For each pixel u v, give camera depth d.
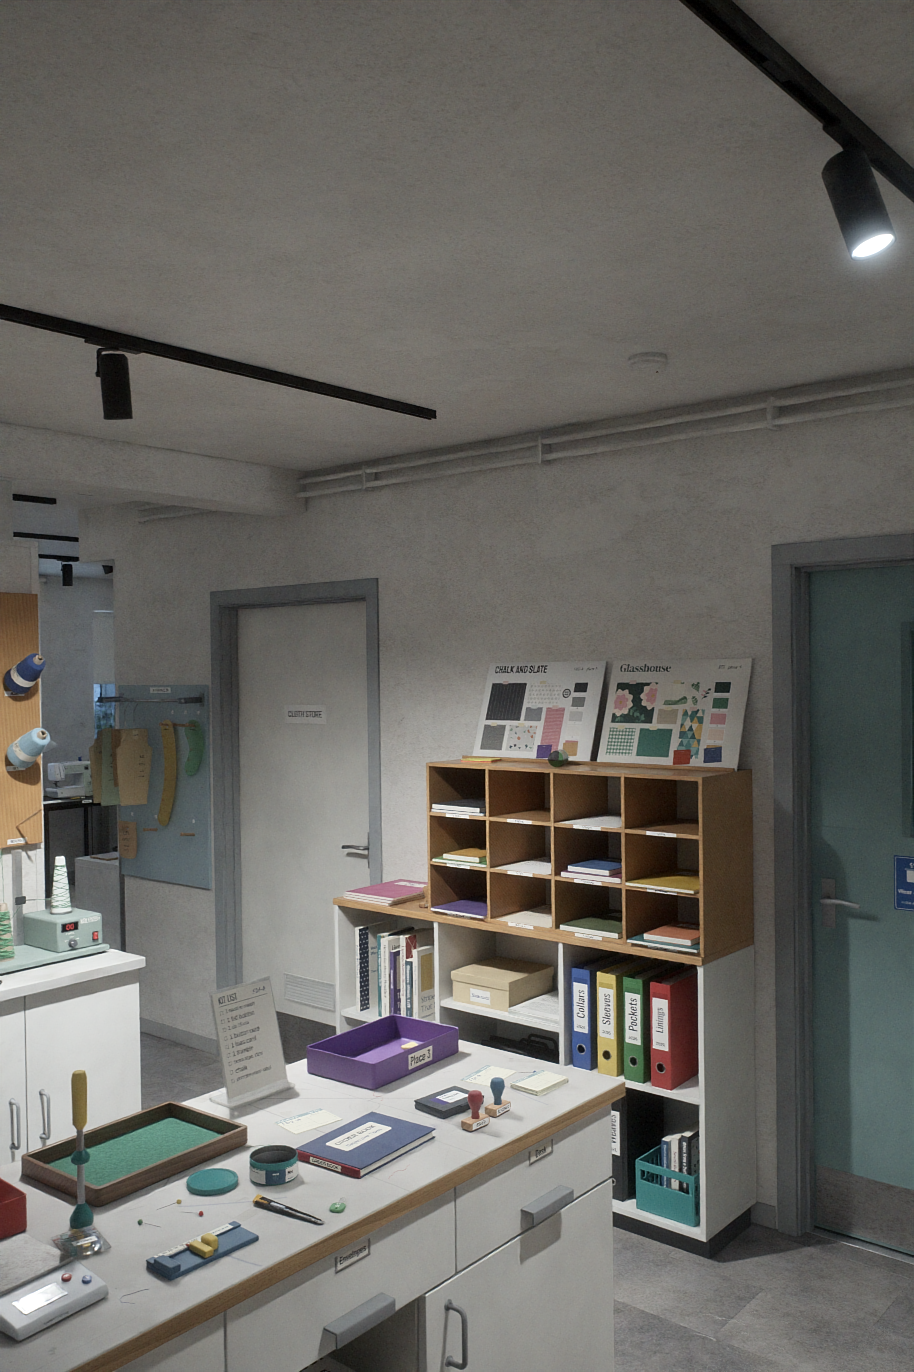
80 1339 1.495
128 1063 3.654
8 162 1.927
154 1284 1.627
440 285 2.572
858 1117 3.556
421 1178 1.955
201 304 2.682
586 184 2.045
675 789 3.818
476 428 4.103
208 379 3.368
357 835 4.892
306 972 5.107
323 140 1.862
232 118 1.784
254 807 5.305
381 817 4.688
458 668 4.421
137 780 5.533
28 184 2.014
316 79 1.670
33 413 3.775
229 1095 2.290
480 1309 2.064
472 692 4.380
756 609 3.648
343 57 1.611
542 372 3.340
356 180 2.016
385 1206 1.861
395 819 4.643
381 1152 2.024
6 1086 3.343
